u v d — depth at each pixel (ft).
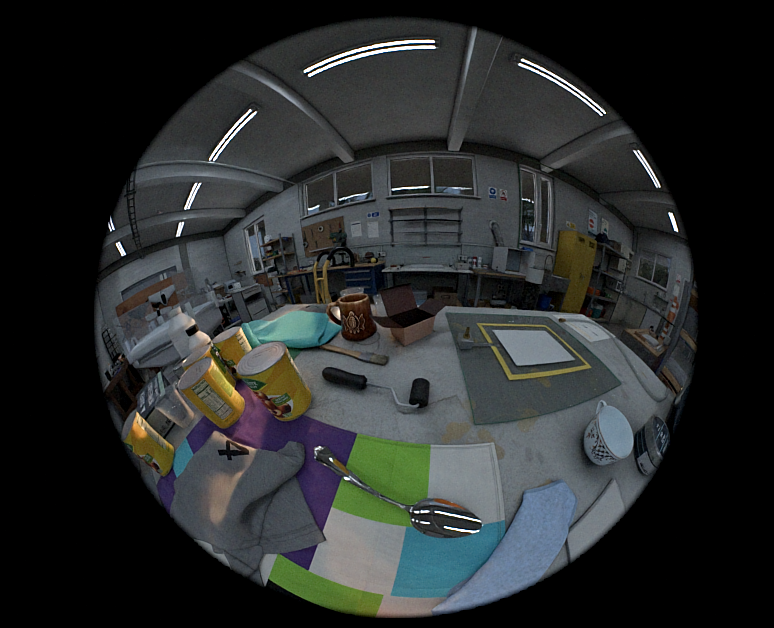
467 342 0.911
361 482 0.286
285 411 0.470
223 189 3.523
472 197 5.776
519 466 0.270
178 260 4.265
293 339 1.020
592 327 0.930
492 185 5.213
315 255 8.854
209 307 1.990
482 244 6.958
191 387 0.221
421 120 3.080
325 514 0.183
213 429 0.292
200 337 0.507
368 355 0.933
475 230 6.688
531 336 0.973
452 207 6.360
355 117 2.710
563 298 5.380
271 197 6.963
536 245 5.937
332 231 7.934
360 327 1.097
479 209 6.081
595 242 3.427
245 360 0.424
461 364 0.818
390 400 0.650
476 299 6.508
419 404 0.578
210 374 0.335
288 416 0.484
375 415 0.576
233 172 2.747
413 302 1.256
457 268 6.366
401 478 0.327
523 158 3.392
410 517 0.189
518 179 4.545
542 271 4.231
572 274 4.921
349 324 1.068
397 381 0.759
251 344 0.898
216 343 0.519
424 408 0.598
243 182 3.739
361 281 6.949
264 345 0.536
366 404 0.630
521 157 3.692
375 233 7.748
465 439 0.437
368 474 0.340
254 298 6.611
